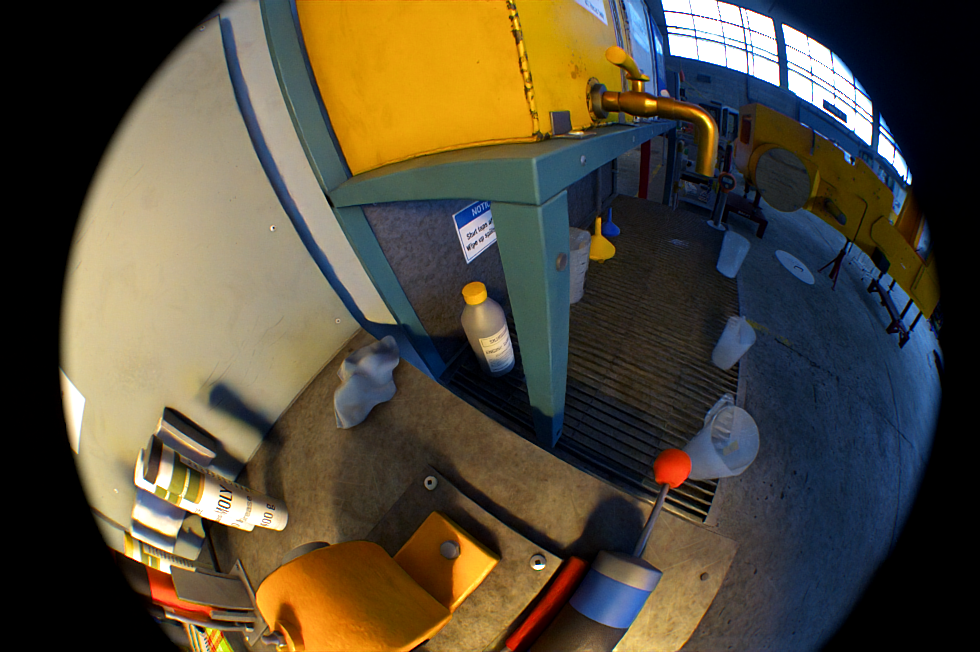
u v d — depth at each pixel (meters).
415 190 0.179
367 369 0.350
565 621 0.119
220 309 0.221
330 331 0.409
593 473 0.455
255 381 0.302
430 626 0.090
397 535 0.213
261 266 0.261
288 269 0.303
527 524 0.221
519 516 0.228
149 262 0.087
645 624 0.119
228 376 0.254
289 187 0.267
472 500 0.233
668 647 0.088
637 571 0.127
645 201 1.172
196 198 0.125
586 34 0.115
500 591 0.167
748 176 1.451
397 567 0.141
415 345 0.553
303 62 0.117
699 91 4.756
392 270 0.430
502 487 0.251
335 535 0.225
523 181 0.125
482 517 0.220
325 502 0.255
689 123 3.149
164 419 0.129
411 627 0.083
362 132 0.223
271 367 0.325
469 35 0.090
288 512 0.243
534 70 0.108
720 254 0.791
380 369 0.350
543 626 0.135
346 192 0.244
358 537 0.224
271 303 0.296
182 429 0.163
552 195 0.138
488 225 0.598
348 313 0.429
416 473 0.274
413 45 0.106
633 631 0.118
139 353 0.094
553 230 0.155
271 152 0.208
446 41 0.098
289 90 0.135
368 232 0.359
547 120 0.144
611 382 0.643
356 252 0.369
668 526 0.184
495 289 0.732
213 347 0.222
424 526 0.199
